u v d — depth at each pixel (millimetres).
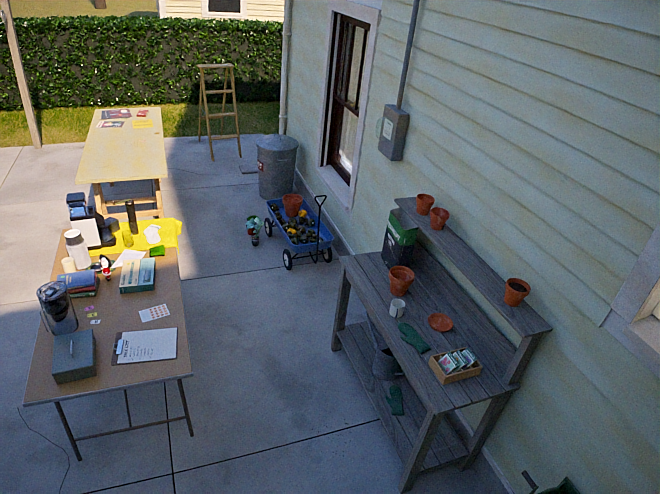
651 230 1432
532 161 1903
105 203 4218
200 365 3031
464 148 2336
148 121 4804
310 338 3363
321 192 4612
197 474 2387
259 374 3025
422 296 2593
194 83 7696
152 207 4722
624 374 1580
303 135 4963
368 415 2840
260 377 3005
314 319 3542
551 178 1814
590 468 1761
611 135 1528
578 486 1840
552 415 1949
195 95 7767
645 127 1399
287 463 2506
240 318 3461
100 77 7054
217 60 7557
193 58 7450
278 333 3371
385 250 2793
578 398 1808
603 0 1464
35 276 3590
